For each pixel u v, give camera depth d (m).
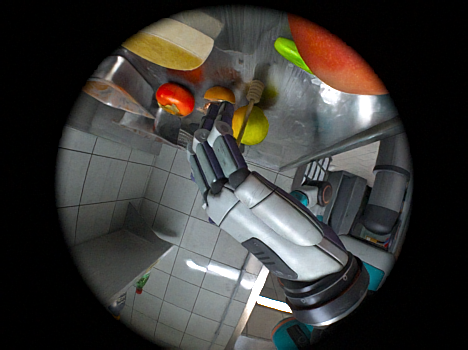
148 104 0.329
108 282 0.432
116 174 0.652
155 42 0.144
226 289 0.888
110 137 0.531
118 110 0.522
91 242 0.576
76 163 0.447
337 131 0.262
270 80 0.200
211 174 0.107
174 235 0.909
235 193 0.093
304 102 0.220
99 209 0.609
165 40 0.138
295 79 0.181
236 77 0.218
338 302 0.079
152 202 0.919
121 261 0.558
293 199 0.092
